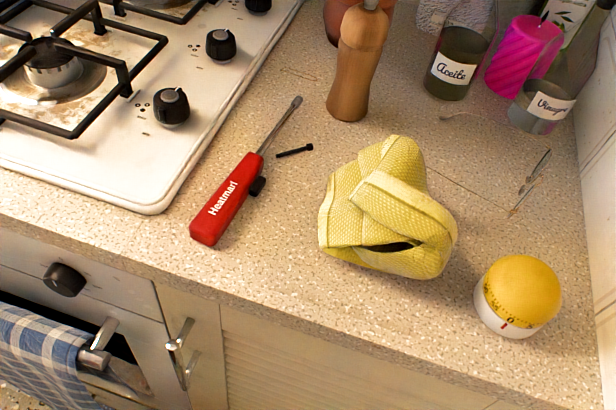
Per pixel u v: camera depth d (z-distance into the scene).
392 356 0.400
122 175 0.453
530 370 0.393
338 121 0.557
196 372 0.635
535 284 0.375
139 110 0.512
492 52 0.703
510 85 0.619
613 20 0.597
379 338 0.393
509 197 0.516
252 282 0.411
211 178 0.478
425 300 0.422
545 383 0.387
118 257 0.415
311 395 0.575
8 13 0.555
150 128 0.497
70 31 0.584
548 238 0.487
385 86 0.613
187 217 0.444
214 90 0.548
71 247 0.430
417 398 0.484
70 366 0.537
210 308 0.454
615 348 0.391
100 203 0.441
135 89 0.532
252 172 0.462
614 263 0.430
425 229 0.369
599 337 0.418
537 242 0.481
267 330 0.453
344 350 0.435
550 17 0.613
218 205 0.431
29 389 0.759
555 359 0.402
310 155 0.516
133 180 0.451
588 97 0.600
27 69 0.502
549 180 0.542
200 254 0.421
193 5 0.658
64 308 0.605
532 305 0.370
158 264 0.410
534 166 0.554
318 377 0.517
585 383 0.392
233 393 0.670
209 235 0.412
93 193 0.436
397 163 0.402
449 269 0.446
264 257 0.428
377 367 0.442
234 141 0.515
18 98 0.498
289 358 0.500
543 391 0.383
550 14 0.610
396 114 0.580
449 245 0.379
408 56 0.665
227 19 0.646
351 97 0.532
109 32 0.593
